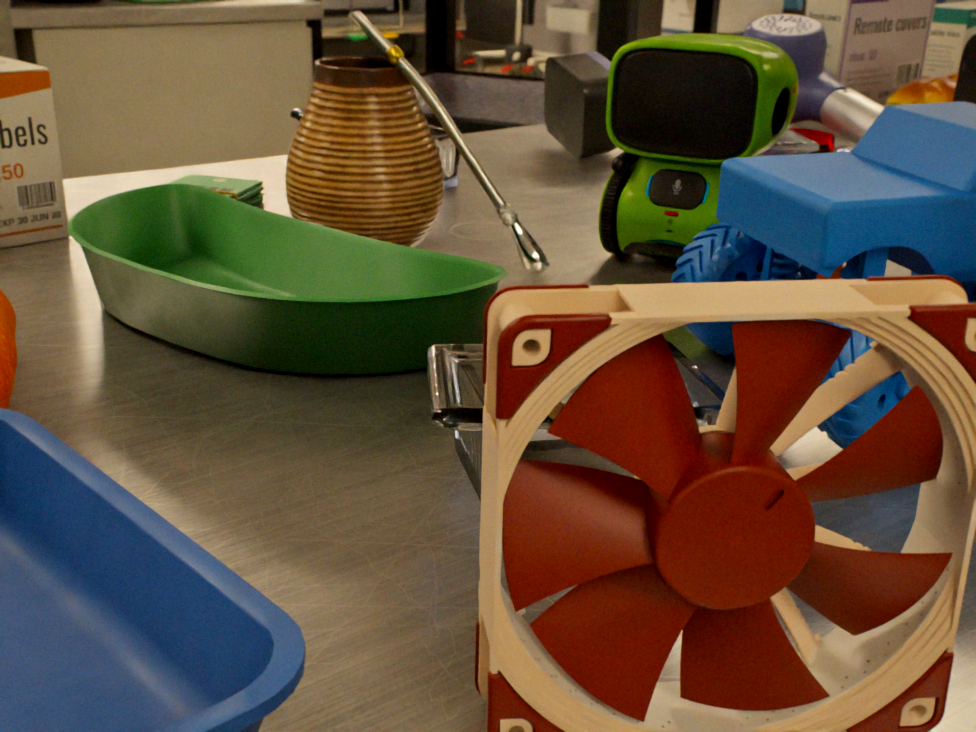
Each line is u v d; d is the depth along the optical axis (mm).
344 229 696
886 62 1198
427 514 433
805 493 306
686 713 330
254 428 498
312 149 690
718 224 574
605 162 999
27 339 588
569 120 1007
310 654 355
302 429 498
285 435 493
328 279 628
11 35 1858
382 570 398
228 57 2140
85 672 341
